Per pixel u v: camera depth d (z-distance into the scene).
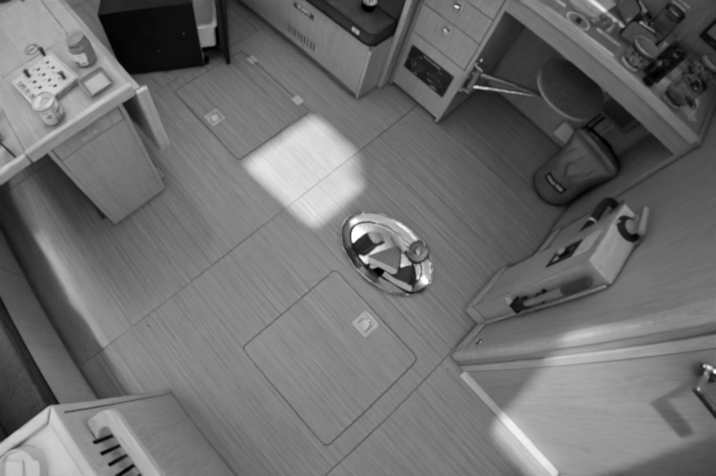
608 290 0.866
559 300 1.058
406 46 1.796
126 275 1.636
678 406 0.637
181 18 1.770
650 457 0.788
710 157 0.846
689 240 0.691
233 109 1.979
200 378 1.477
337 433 1.398
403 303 1.599
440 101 1.844
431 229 1.731
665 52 0.971
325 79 2.063
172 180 1.817
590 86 1.432
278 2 1.998
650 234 0.878
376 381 1.475
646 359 0.662
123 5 1.696
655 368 0.651
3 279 1.369
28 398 1.023
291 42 2.146
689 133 0.954
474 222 1.745
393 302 1.601
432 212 1.764
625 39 1.099
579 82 1.435
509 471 1.319
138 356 1.505
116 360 1.495
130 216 1.744
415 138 1.922
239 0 2.281
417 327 1.559
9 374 1.044
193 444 1.181
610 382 0.793
